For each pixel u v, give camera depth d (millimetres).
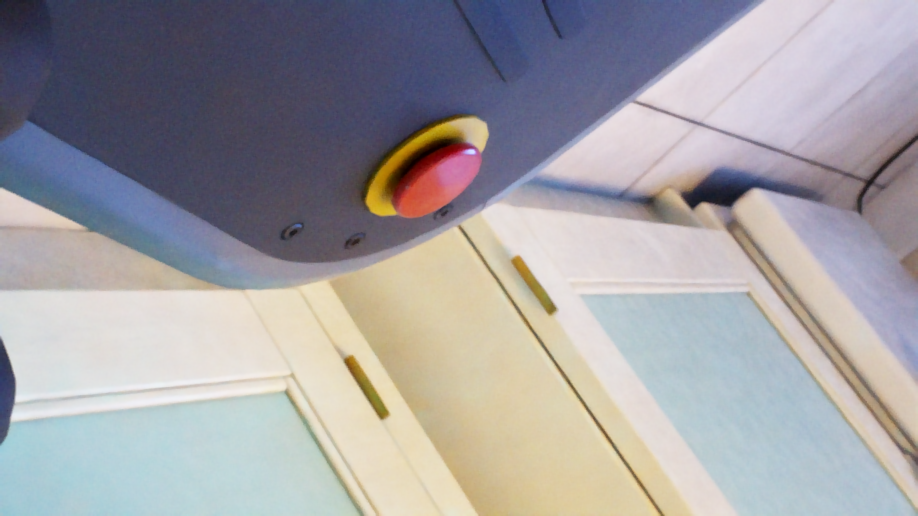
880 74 1591
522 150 442
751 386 1114
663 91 1200
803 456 1087
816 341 1414
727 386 1064
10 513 561
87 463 617
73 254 779
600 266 1008
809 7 1242
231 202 351
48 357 636
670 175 1428
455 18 340
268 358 782
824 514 1024
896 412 1356
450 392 903
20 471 582
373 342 938
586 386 852
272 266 403
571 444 854
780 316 1327
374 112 357
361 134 363
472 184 441
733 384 1080
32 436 602
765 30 1224
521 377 874
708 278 1221
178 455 671
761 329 1268
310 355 819
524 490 872
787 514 960
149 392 680
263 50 299
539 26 372
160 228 343
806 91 1466
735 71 1270
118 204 320
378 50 330
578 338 868
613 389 852
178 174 323
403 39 333
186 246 361
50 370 631
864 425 1277
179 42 278
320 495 739
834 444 1182
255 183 350
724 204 1668
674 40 440
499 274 887
